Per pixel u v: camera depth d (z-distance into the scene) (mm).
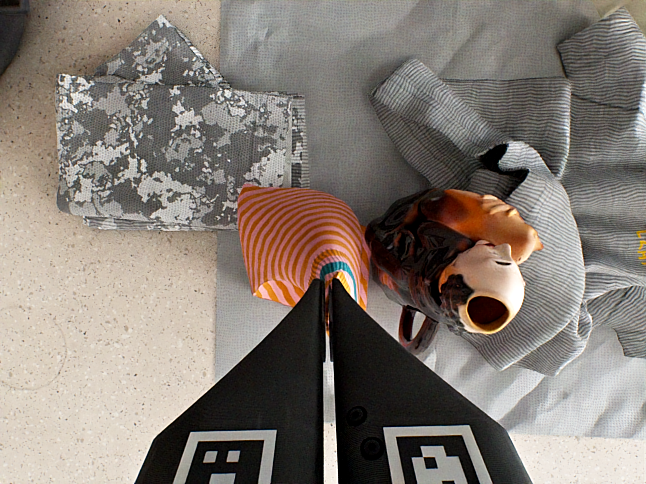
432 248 196
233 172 274
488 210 186
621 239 263
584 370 294
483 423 80
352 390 91
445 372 296
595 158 274
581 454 298
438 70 285
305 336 109
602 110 271
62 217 301
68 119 272
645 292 278
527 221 240
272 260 215
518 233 181
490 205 187
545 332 261
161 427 307
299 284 179
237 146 272
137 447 309
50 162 299
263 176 279
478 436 77
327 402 301
